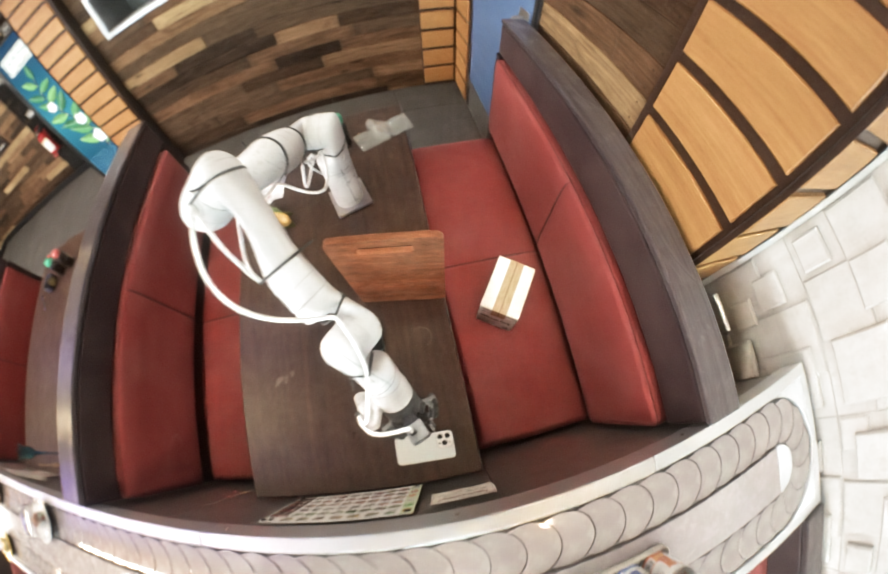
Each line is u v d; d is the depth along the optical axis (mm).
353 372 457
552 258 989
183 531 381
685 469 417
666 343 552
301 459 721
